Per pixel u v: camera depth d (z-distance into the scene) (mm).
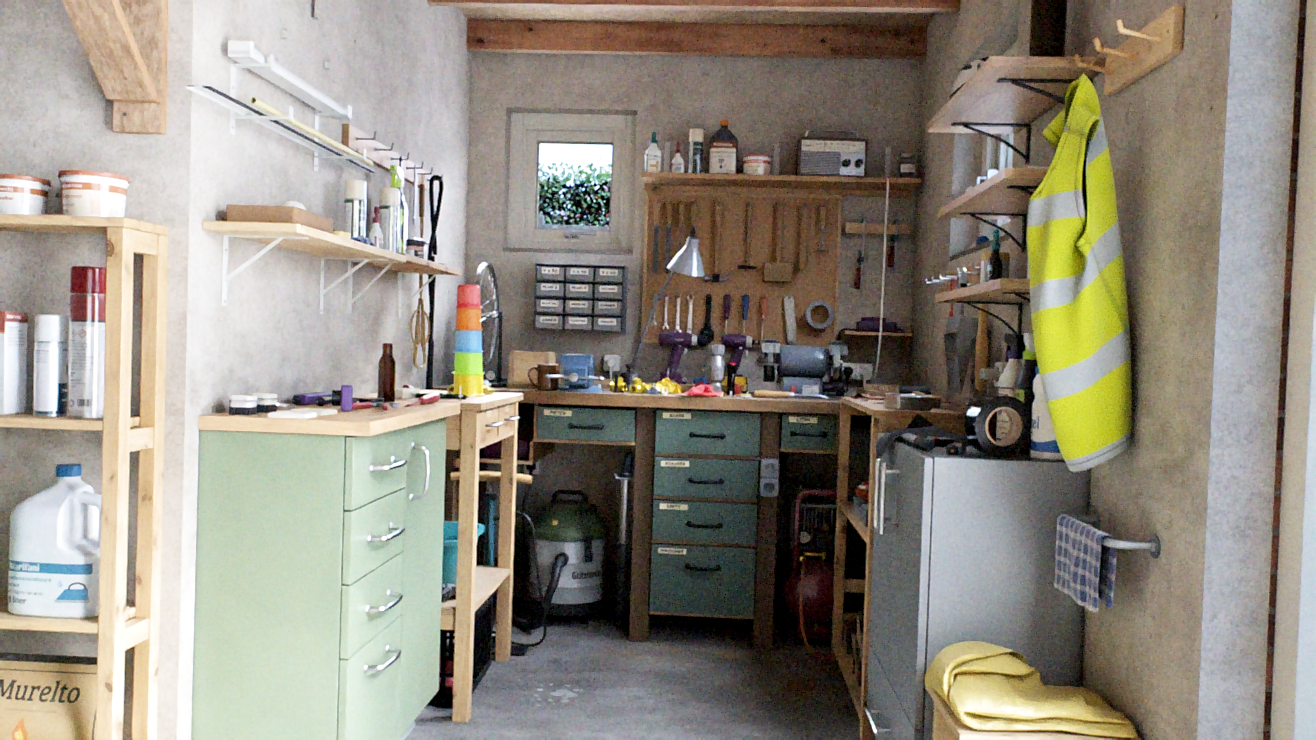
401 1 3414
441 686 3068
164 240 2090
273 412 2200
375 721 2360
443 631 3059
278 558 2167
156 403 2082
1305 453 1601
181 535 2121
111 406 1958
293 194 2608
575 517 3984
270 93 2458
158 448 2094
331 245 2426
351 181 2816
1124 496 2010
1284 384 1662
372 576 2301
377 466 2262
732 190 4298
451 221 4136
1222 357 1667
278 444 2162
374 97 3183
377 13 3185
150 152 2106
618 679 3373
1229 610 1676
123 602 1991
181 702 2144
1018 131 2796
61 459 2132
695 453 3756
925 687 2183
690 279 4315
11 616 2004
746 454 3745
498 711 3047
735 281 4304
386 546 2392
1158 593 1845
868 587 2903
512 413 3458
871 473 2896
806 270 4285
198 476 2178
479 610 3243
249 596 2173
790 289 4291
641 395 3742
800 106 4296
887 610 2605
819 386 3945
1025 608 2203
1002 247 2938
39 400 2025
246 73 2333
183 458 2117
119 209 2032
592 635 3872
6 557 2144
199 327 2160
